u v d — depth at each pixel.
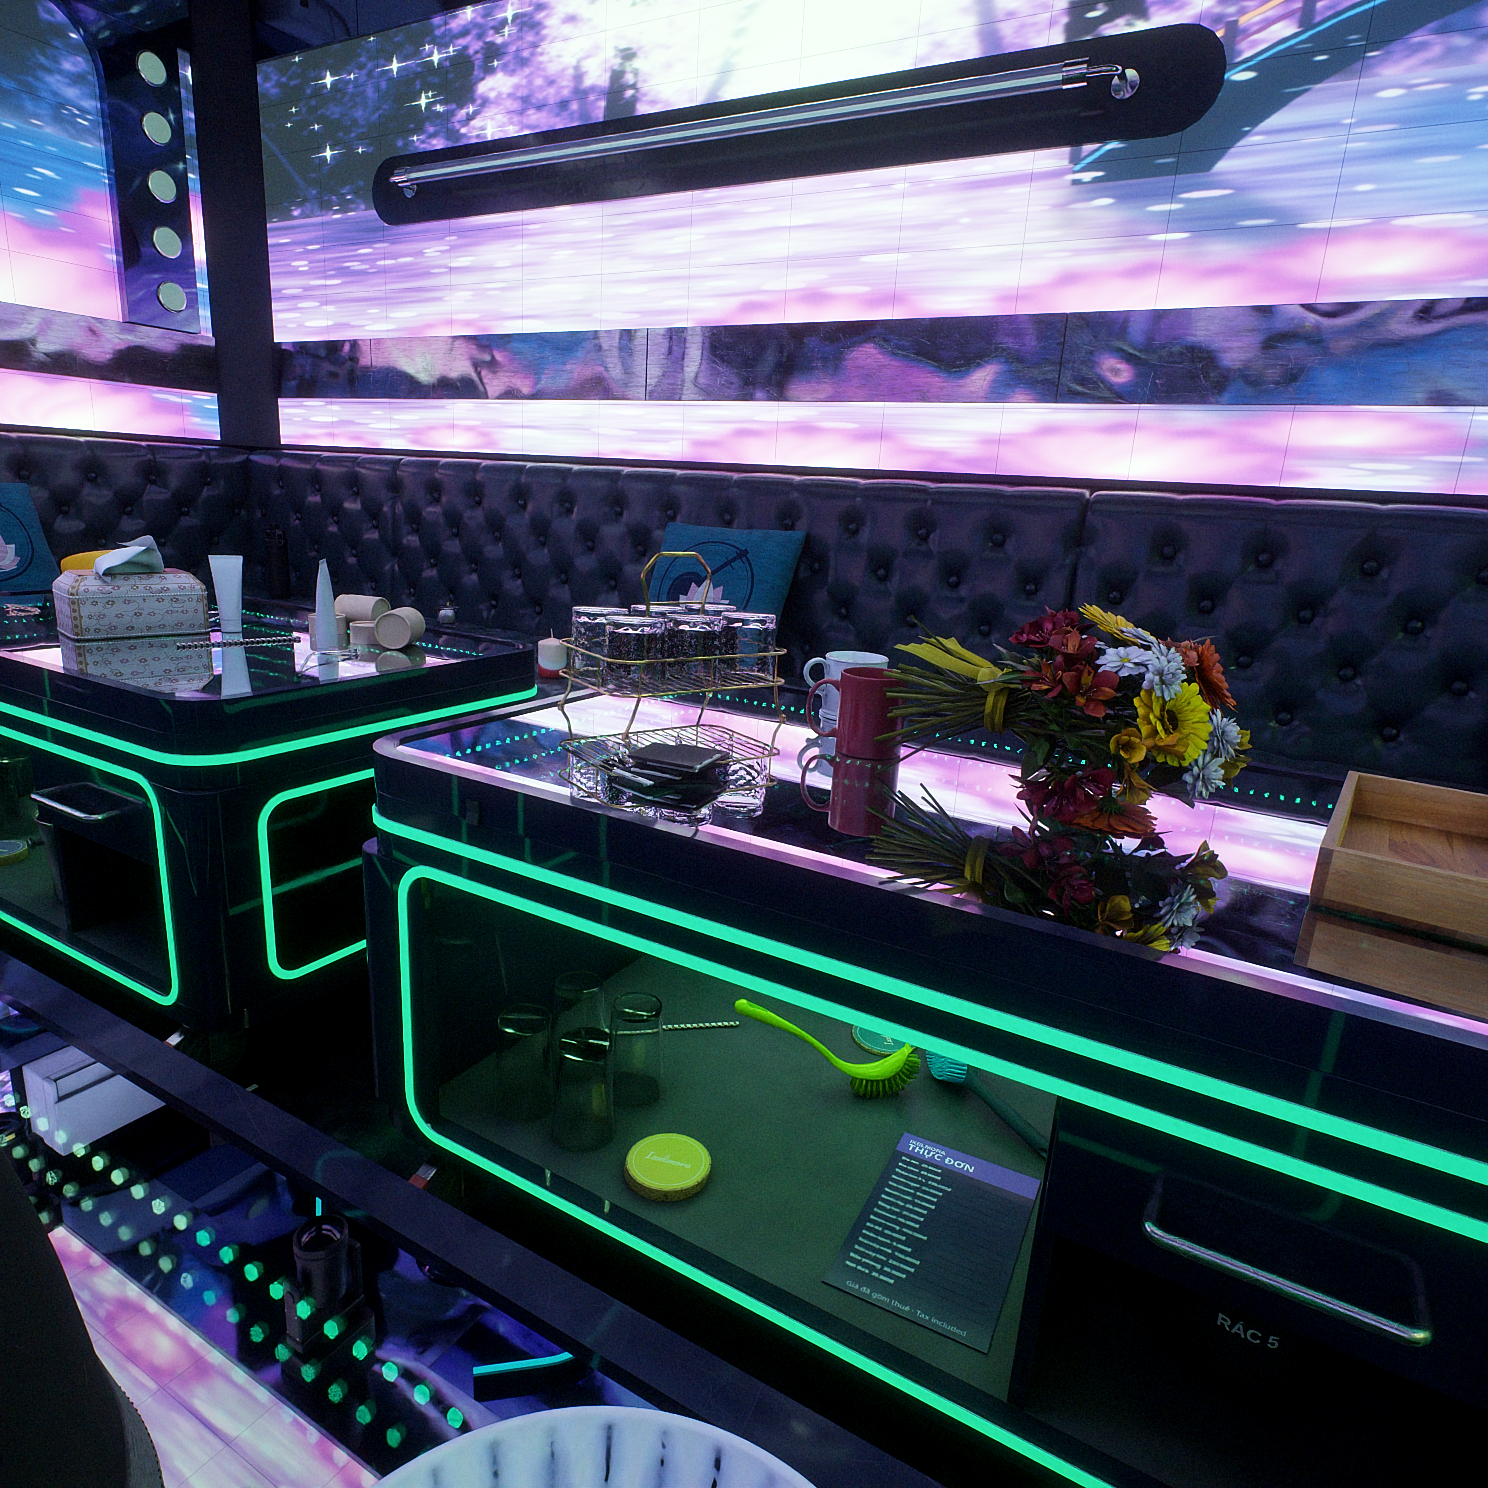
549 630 3.041
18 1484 0.207
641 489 2.806
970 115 2.287
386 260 3.342
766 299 2.661
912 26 2.331
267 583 3.726
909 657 2.455
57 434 3.278
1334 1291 0.642
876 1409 0.980
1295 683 2.034
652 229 2.796
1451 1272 0.604
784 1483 0.248
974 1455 0.939
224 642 1.614
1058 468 2.362
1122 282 2.212
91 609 1.575
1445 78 1.863
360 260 3.405
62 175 3.155
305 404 3.699
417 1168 1.281
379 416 3.510
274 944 1.353
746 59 2.555
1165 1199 0.689
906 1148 1.124
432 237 3.218
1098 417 2.294
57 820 1.422
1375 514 1.944
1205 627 2.111
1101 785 0.899
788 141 2.522
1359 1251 0.629
